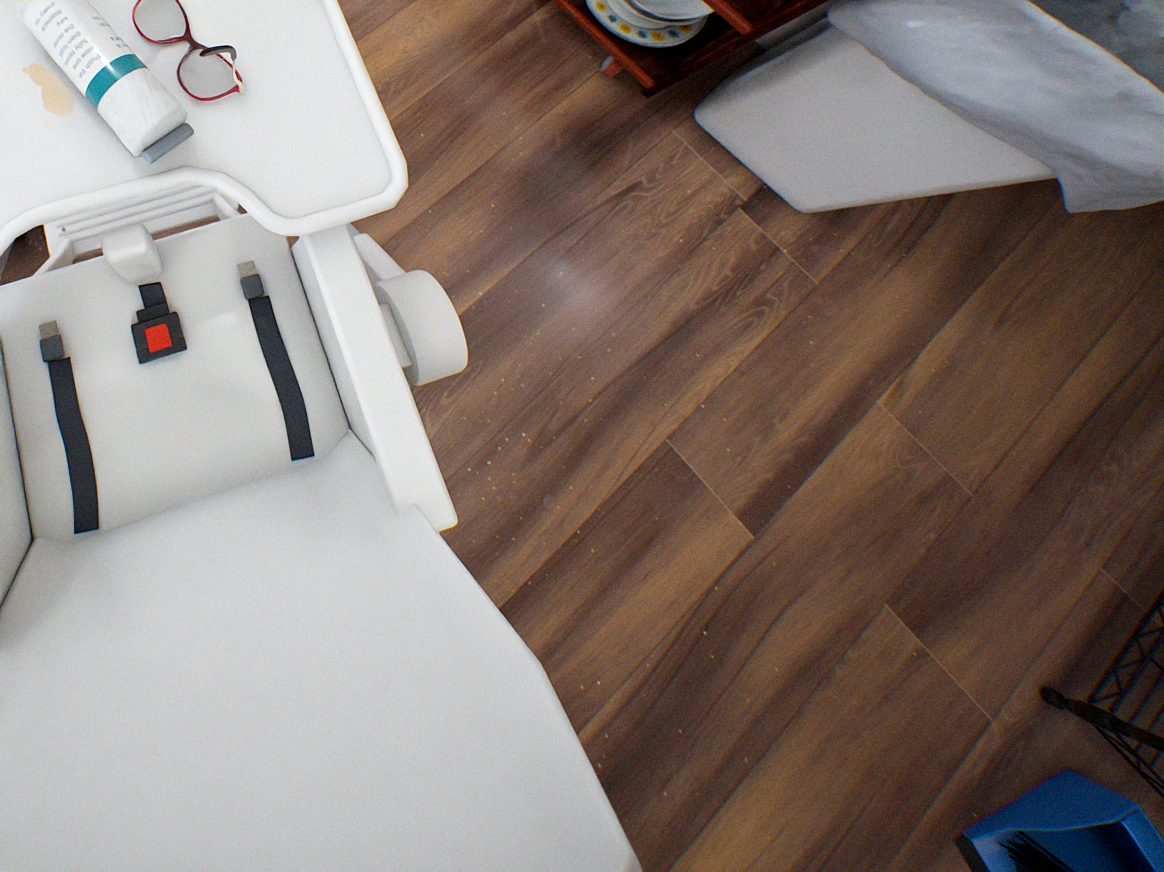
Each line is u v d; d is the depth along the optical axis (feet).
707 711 3.235
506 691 0.928
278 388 2.059
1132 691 3.253
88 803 0.975
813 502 3.560
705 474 3.612
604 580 3.436
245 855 0.825
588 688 3.272
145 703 1.152
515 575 3.447
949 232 4.089
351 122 1.733
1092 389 3.755
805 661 3.305
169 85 1.776
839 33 3.326
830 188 3.834
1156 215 4.119
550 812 0.753
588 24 4.314
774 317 3.911
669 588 3.422
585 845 0.696
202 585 1.479
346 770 0.903
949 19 2.792
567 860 0.701
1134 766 3.013
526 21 4.656
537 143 4.321
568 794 0.750
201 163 1.695
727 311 3.926
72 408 2.032
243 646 1.227
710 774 3.148
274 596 1.356
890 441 3.665
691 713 3.233
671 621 3.370
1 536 1.712
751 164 4.199
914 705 3.238
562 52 4.564
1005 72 2.742
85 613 1.507
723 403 3.742
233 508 1.826
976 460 3.628
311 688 1.073
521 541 3.503
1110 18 2.887
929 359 3.820
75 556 1.818
